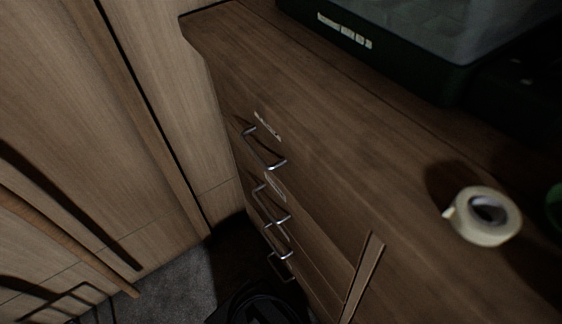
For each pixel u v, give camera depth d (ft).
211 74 2.364
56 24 1.841
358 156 1.206
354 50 1.604
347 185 1.126
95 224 2.972
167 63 2.374
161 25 2.175
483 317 0.830
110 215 3.009
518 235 0.963
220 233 4.282
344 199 1.198
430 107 1.357
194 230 3.962
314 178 1.608
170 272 3.980
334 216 1.622
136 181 2.927
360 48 1.560
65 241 2.344
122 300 3.793
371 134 1.276
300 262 2.803
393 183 1.115
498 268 0.903
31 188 2.387
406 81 1.411
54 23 1.834
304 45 1.755
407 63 1.360
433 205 1.048
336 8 1.571
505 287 0.871
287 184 2.049
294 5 1.861
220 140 3.208
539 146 1.181
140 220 3.289
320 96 1.456
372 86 1.477
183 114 2.748
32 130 2.130
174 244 3.907
